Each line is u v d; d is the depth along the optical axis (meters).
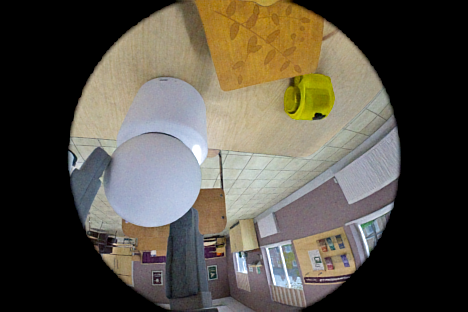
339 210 2.081
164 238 1.312
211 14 0.093
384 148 1.470
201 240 0.117
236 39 0.110
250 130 0.258
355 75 0.188
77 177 0.057
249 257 4.852
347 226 1.922
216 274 6.821
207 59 0.153
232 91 0.191
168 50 0.138
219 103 0.204
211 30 0.102
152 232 0.551
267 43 0.116
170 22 0.117
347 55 0.162
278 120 0.248
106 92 0.159
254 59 0.126
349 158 1.978
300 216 2.854
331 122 0.270
